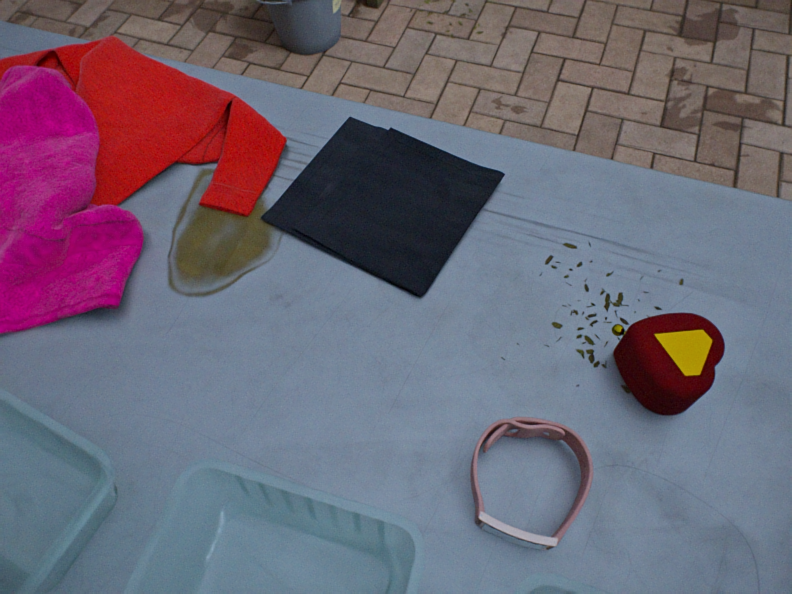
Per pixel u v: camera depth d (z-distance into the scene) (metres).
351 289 0.433
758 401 0.375
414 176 0.478
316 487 0.361
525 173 0.481
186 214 0.477
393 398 0.388
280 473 0.367
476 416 0.379
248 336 0.417
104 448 0.381
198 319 0.426
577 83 1.839
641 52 1.895
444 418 0.379
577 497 0.343
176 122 0.518
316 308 0.426
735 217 0.448
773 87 1.784
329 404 0.388
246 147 0.498
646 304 0.414
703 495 0.348
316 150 0.506
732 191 0.461
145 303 0.435
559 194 0.468
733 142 1.680
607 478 0.355
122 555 0.347
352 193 0.473
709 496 0.347
